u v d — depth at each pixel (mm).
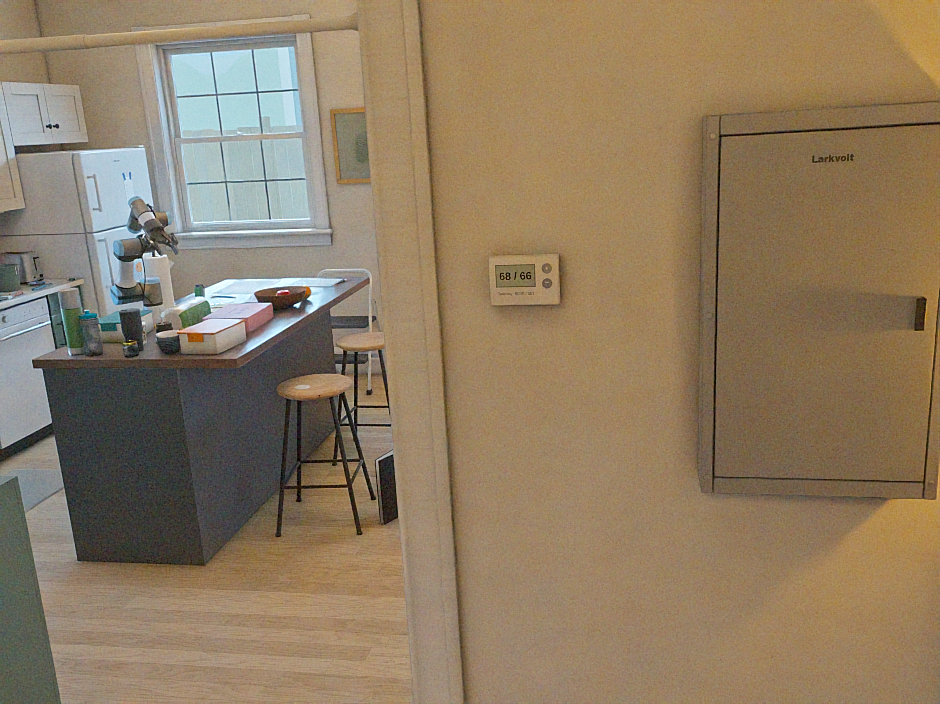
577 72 1461
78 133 6198
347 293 4815
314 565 3734
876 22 1363
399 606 3381
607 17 1431
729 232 1390
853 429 1435
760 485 1490
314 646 3156
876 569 1591
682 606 1681
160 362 3568
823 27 1378
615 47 1441
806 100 1409
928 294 1360
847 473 1456
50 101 5914
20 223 5719
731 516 1615
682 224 1495
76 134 6177
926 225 1335
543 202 1528
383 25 1486
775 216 1371
